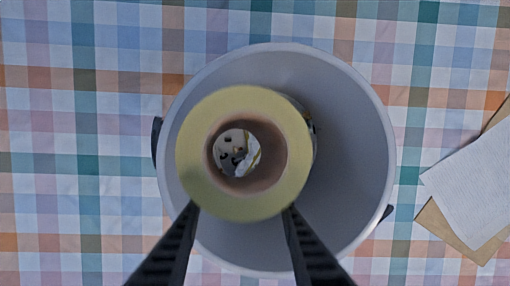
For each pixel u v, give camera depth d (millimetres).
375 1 517
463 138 562
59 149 520
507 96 555
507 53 544
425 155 562
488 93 553
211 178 149
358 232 319
